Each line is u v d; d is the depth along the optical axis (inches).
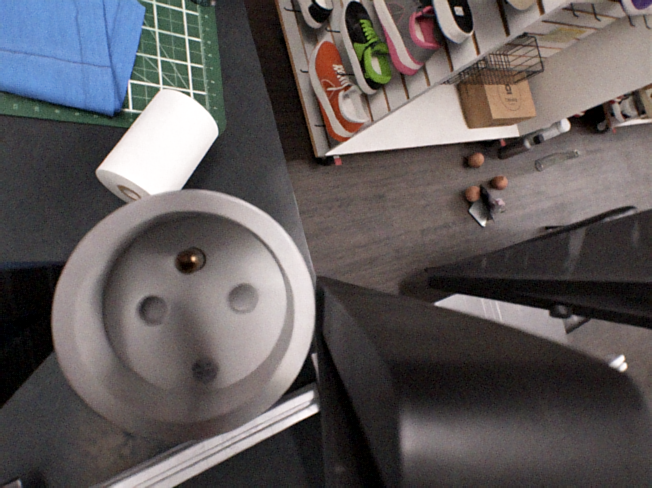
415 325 2.03
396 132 71.85
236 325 4.01
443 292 79.50
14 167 12.75
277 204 17.08
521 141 90.93
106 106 13.67
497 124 84.41
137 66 14.99
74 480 12.27
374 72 46.61
